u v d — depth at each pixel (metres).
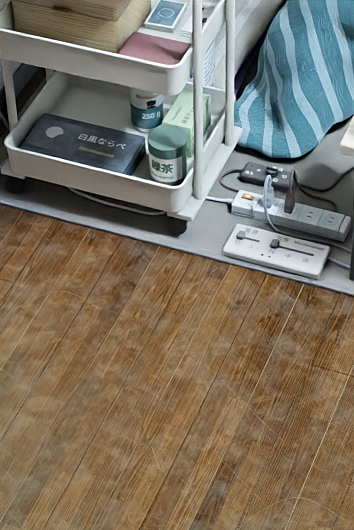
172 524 2.523
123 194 2.969
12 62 3.315
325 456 2.622
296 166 3.174
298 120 3.139
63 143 3.046
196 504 2.552
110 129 3.076
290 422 2.679
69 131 3.073
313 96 3.123
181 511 2.542
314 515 2.531
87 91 3.239
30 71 3.406
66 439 2.659
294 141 3.146
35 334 2.844
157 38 2.825
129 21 2.843
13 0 2.839
